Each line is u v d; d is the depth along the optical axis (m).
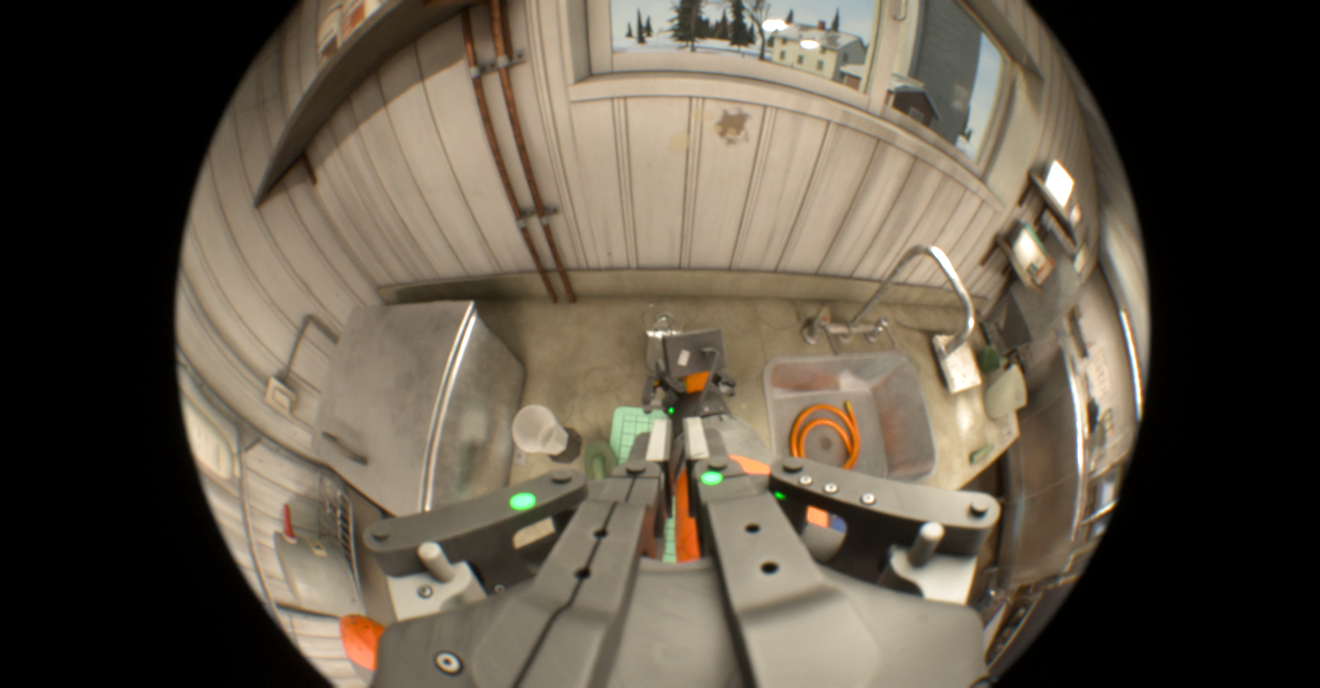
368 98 0.177
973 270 0.552
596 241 0.582
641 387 0.576
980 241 0.450
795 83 0.355
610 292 0.698
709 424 0.263
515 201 0.441
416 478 0.229
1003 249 0.372
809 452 0.670
